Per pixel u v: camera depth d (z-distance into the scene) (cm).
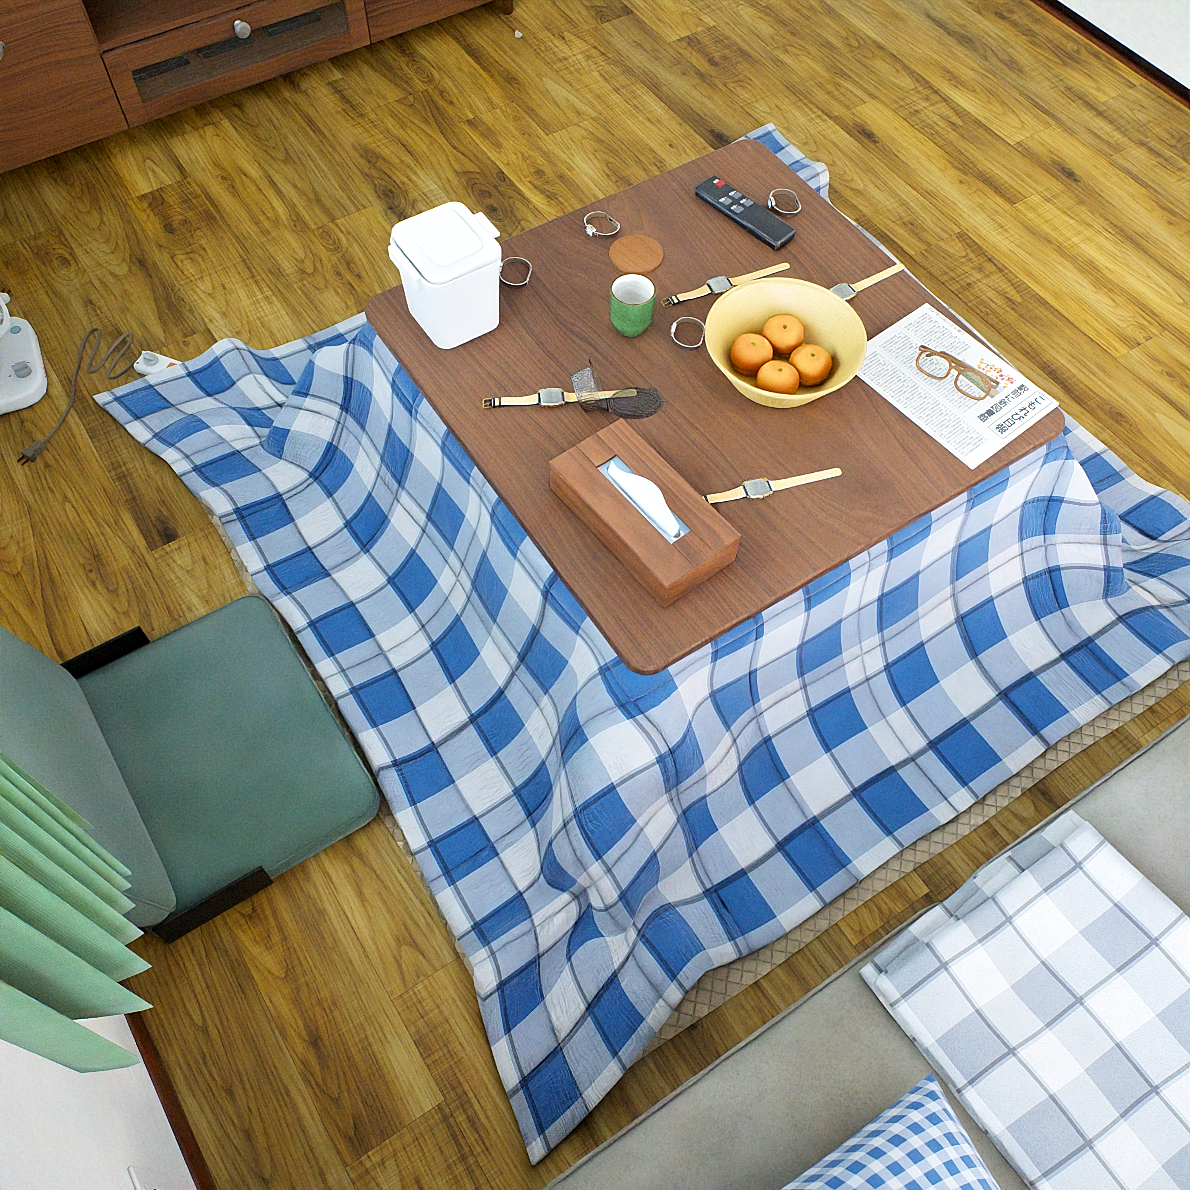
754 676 162.0
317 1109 150.6
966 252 240.8
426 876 164.1
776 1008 158.4
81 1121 113.8
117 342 222.1
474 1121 150.1
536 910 158.3
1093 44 281.6
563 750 157.5
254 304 229.0
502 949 153.3
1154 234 244.9
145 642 180.8
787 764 172.3
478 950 154.6
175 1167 136.4
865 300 178.6
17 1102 100.8
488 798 170.3
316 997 158.1
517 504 156.2
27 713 141.6
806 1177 104.9
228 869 160.1
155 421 208.5
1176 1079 117.0
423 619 184.7
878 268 182.5
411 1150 148.2
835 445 162.9
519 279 179.5
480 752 173.3
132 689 174.1
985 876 128.9
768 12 286.4
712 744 159.9
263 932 162.7
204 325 225.7
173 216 242.4
